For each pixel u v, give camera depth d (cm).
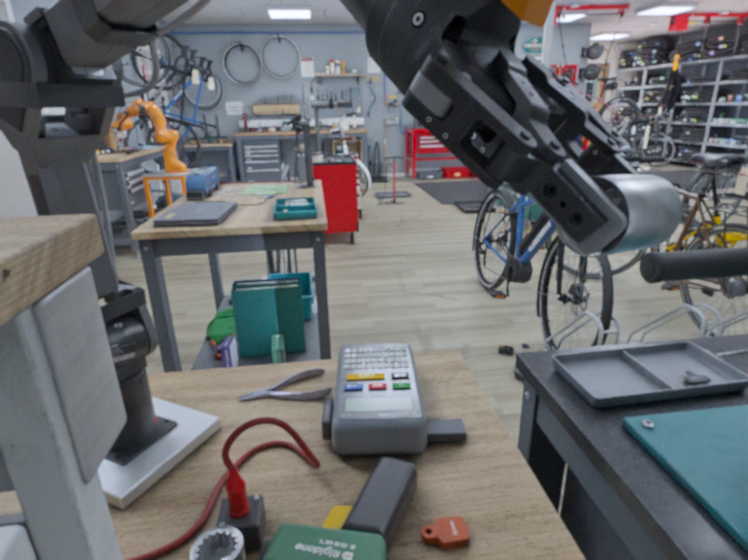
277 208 185.7
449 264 407.8
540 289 272.2
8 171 387.0
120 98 45.4
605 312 204.8
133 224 434.4
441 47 22.7
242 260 430.1
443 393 67.8
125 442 54.2
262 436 59.7
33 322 19.5
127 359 52.6
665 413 60.6
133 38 38.7
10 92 39.8
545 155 20.2
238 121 842.6
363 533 41.1
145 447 55.1
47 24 38.7
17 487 21.1
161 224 166.4
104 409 24.5
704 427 57.8
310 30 808.3
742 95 835.6
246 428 41.8
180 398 67.9
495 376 239.4
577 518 79.8
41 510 21.7
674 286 307.3
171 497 50.6
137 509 49.2
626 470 53.0
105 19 36.1
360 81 845.9
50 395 20.4
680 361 74.0
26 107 39.5
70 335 21.7
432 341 276.0
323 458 55.8
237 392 69.1
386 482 47.0
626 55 1110.9
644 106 1153.7
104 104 44.0
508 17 24.6
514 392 225.8
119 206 431.5
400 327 294.2
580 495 78.4
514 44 27.3
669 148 996.5
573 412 63.1
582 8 694.9
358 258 428.9
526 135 19.0
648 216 20.5
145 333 54.2
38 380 19.7
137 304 53.3
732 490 48.4
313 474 53.4
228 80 818.3
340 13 722.3
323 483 52.1
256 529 43.4
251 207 197.4
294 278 211.8
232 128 845.2
